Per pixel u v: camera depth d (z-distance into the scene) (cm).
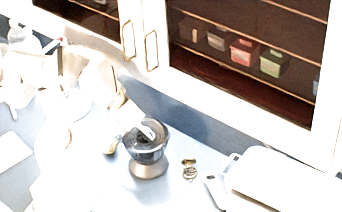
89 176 179.3
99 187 175.5
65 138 155.6
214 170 178.8
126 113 132.4
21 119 201.9
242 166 145.5
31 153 187.4
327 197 136.0
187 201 169.7
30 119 201.7
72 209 165.0
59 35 154.0
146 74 135.0
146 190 173.8
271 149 164.3
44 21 151.9
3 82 136.3
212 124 178.8
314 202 134.7
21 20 164.8
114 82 132.1
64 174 158.4
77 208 166.6
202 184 174.6
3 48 238.1
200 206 167.9
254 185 139.7
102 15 153.9
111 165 182.6
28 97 139.6
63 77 130.1
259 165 145.8
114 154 186.3
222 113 126.7
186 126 188.8
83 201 168.9
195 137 188.9
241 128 125.2
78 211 166.3
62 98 153.4
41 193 162.5
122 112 133.4
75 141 191.9
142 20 124.9
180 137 191.0
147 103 196.6
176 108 186.8
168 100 187.3
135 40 129.4
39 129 197.3
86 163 183.7
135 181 176.8
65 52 133.0
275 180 141.1
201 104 130.0
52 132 152.3
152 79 137.2
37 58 132.0
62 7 158.7
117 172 180.1
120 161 183.8
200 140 188.0
